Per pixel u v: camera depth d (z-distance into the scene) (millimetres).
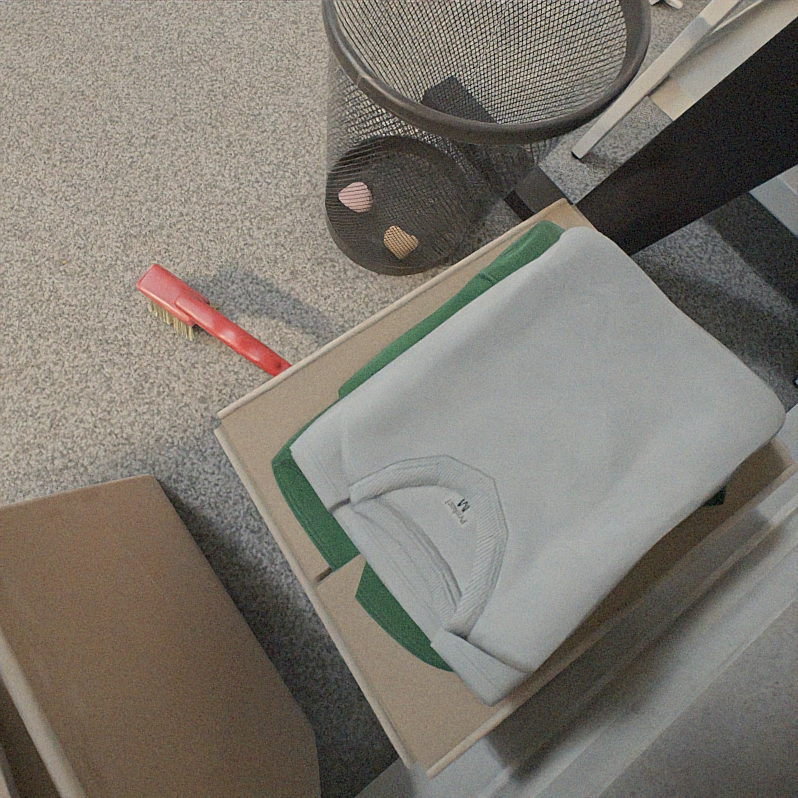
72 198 513
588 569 185
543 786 288
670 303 222
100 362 464
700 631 314
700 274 503
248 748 265
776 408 205
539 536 197
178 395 456
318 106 552
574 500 200
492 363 214
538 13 598
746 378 210
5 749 152
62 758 152
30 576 196
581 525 196
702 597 334
